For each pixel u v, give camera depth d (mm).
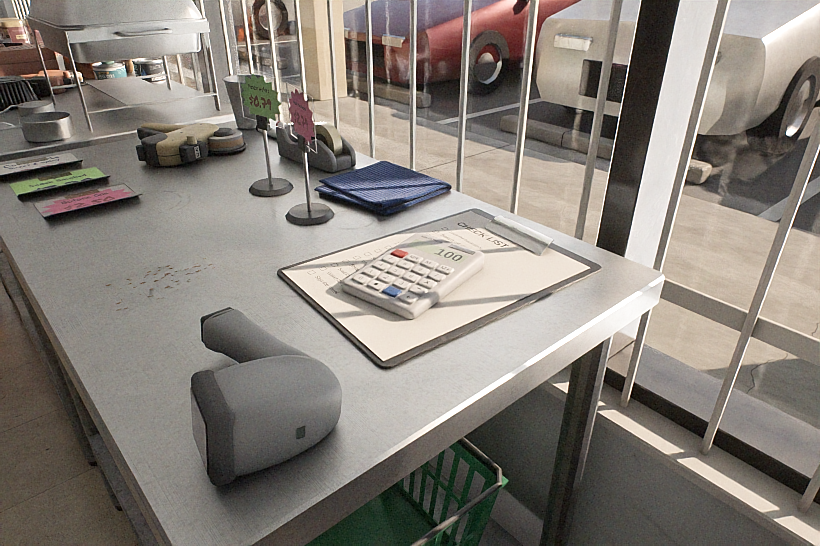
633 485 889
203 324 505
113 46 1190
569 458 805
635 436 841
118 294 627
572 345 571
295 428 407
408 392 490
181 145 990
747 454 791
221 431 375
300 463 422
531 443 1045
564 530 880
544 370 551
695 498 808
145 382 500
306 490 401
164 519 380
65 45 1149
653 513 876
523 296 618
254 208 838
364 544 1023
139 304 610
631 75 742
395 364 519
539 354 537
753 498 745
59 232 764
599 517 971
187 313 595
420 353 534
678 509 837
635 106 752
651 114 739
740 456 800
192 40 1287
